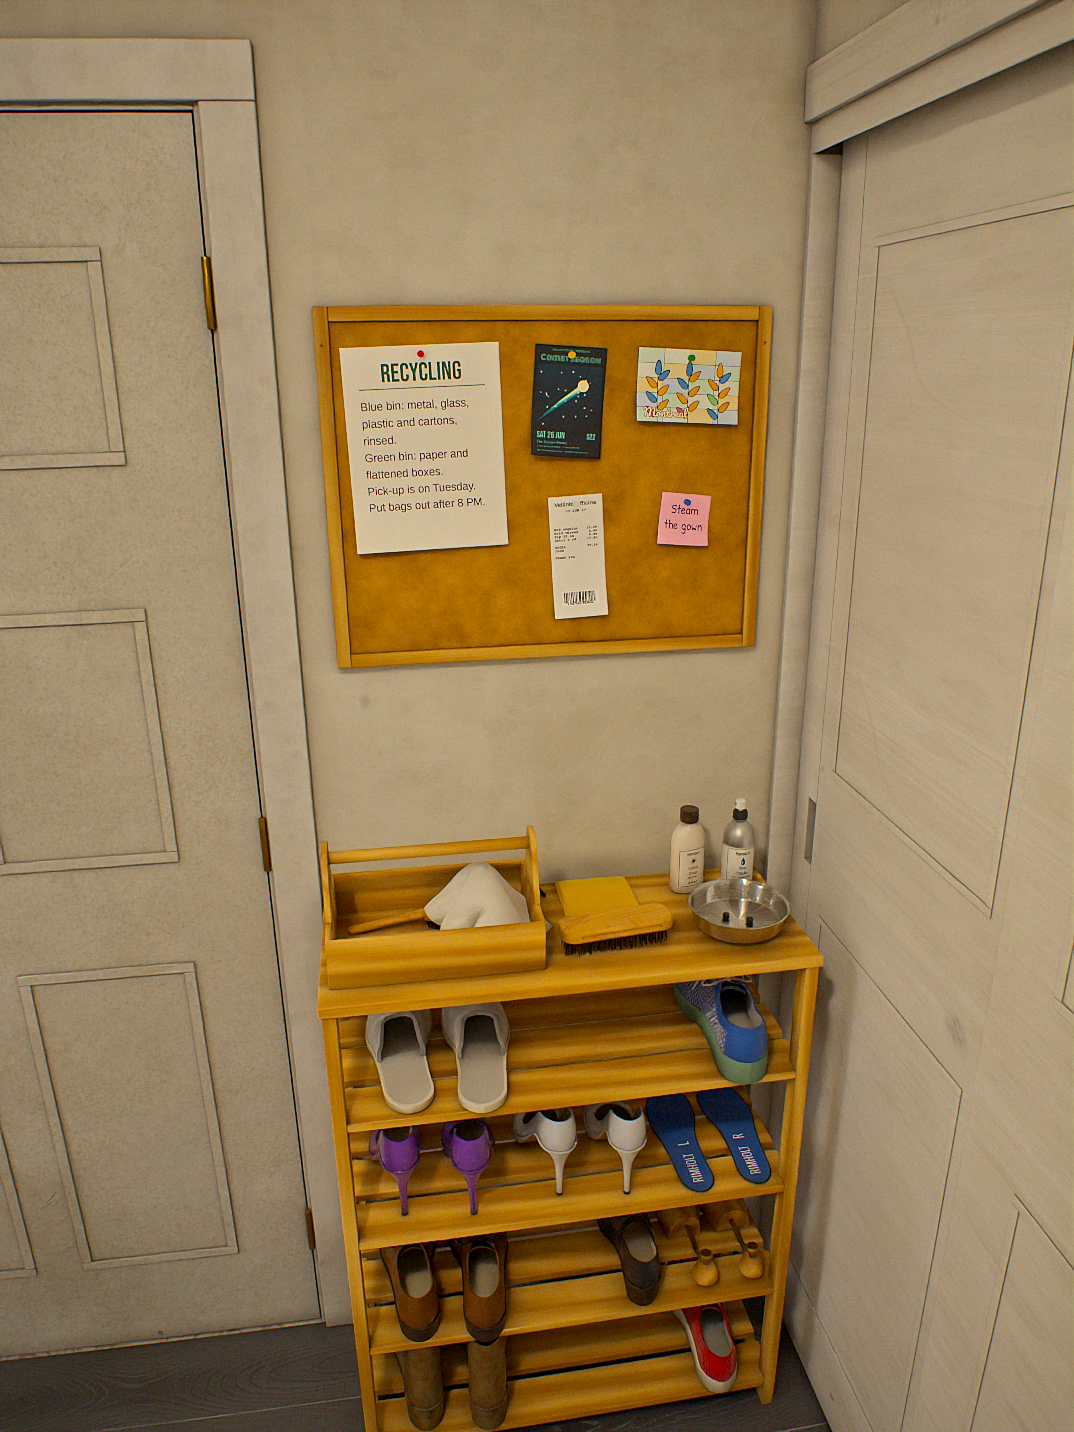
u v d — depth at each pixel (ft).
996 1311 3.680
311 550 4.793
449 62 4.233
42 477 4.502
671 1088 4.904
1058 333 3.218
